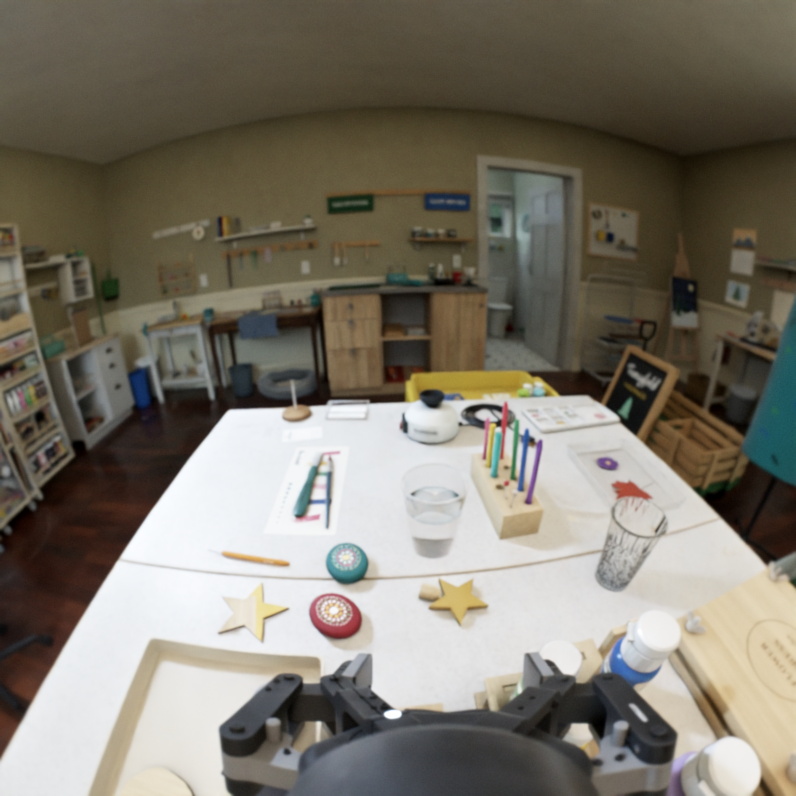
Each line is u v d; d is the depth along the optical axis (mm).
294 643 312
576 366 3631
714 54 934
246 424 773
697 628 229
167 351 3311
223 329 2860
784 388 877
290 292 3246
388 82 2059
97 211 2576
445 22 1261
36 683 702
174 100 1761
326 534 466
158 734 196
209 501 524
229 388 3464
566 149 2709
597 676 107
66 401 2160
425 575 400
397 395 3144
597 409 777
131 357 3395
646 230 3019
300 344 3457
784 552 1100
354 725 101
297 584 386
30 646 825
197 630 312
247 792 65
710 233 2580
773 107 1122
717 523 400
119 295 3102
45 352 2001
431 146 2730
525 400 846
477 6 1093
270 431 740
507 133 2666
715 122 1662
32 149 1572
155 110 1815
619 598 330
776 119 1228
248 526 476
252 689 256
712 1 605
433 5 1112
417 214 2999
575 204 2930
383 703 95
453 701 253
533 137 2674
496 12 1125
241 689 255
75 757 152
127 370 3390
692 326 2905
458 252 3153
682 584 324
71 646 253
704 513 426
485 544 439
